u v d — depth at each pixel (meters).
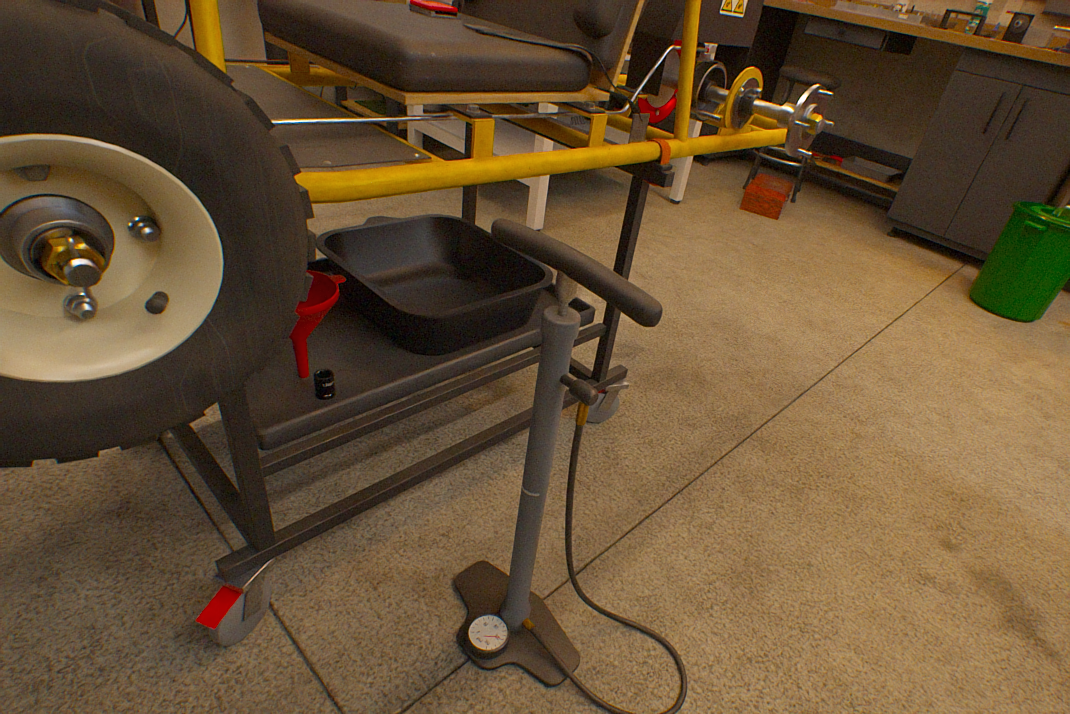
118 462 1.084
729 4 1.157
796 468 1.396
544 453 0.725
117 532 0.969
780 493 1.315
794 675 0.961
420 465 1.003
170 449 1.129
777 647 0.998
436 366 0.944
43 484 1.020
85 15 0.289
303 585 0.947
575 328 0.628
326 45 0.774
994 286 2.388
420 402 0.920
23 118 0.286
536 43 0.839
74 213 0.352
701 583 1.079
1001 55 2.514
